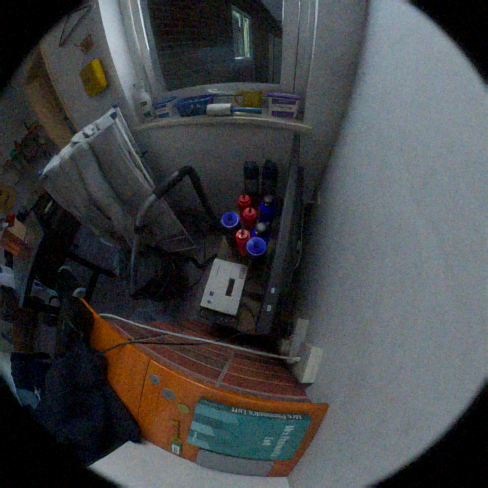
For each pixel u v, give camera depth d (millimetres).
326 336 272
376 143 212
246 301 614
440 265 72
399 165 150
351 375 138
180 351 330
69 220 1163
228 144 665
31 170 634
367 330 158
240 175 828
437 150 71
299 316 514
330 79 298
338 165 440
